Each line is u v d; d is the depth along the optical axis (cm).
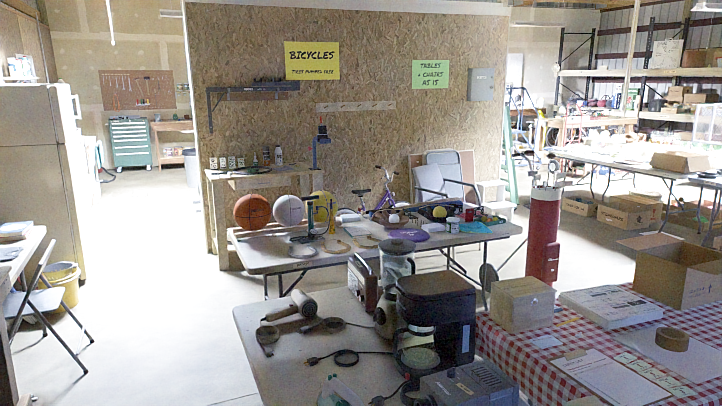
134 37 916.9
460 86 577.0
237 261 485.2
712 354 187.2
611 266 467.8
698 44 1092.8
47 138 403.3
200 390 289.8
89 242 473.5
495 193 630.7
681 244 247.7
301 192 524.4
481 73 573.2
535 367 182.3
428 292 164.3
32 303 289.4
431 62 555.9
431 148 580.6
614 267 465.5
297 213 323.7
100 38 897.7
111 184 825.1
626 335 199.8
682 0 1111.9
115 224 607.6
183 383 296.5
